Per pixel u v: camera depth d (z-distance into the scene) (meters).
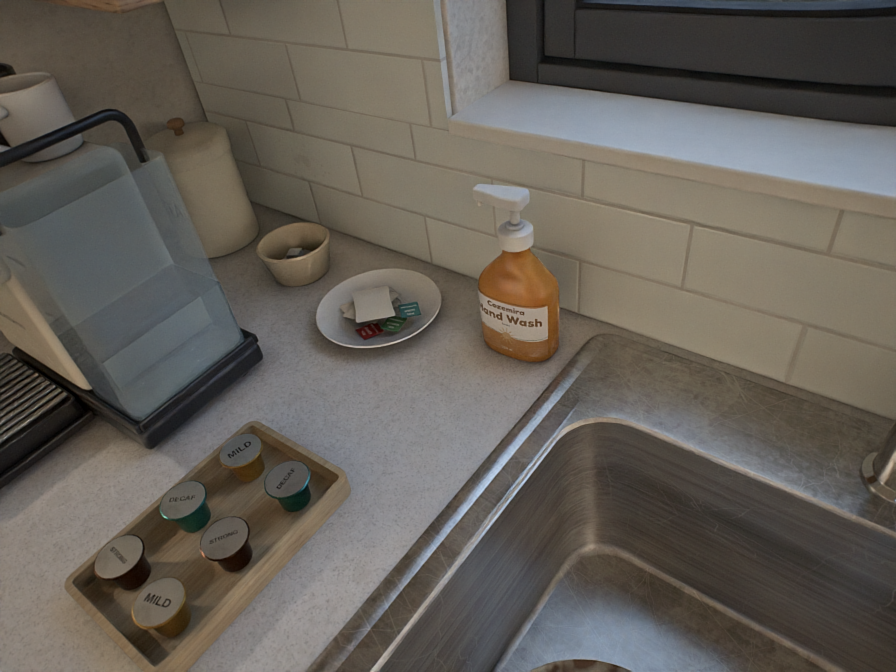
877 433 0.492
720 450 0.501
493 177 0.617
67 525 0.532
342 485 0.503
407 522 0.490
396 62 0.611
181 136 0.770
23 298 0.533
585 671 0.540
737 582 0.553
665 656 0.556
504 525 0.498
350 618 0.438
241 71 0.775
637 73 0.573
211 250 0.827
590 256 0.598
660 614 0.584
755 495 0.489
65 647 0.450
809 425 0.508
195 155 0.749
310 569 0.471
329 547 0.483
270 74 0.743
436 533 0.475
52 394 0.606
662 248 0.544
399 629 0.426
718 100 0.542
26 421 0.581
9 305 0.567
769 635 0.557
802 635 0.537
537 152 0.568
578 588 0.612
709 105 0.549
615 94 0.592
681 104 0.556
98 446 0.598
